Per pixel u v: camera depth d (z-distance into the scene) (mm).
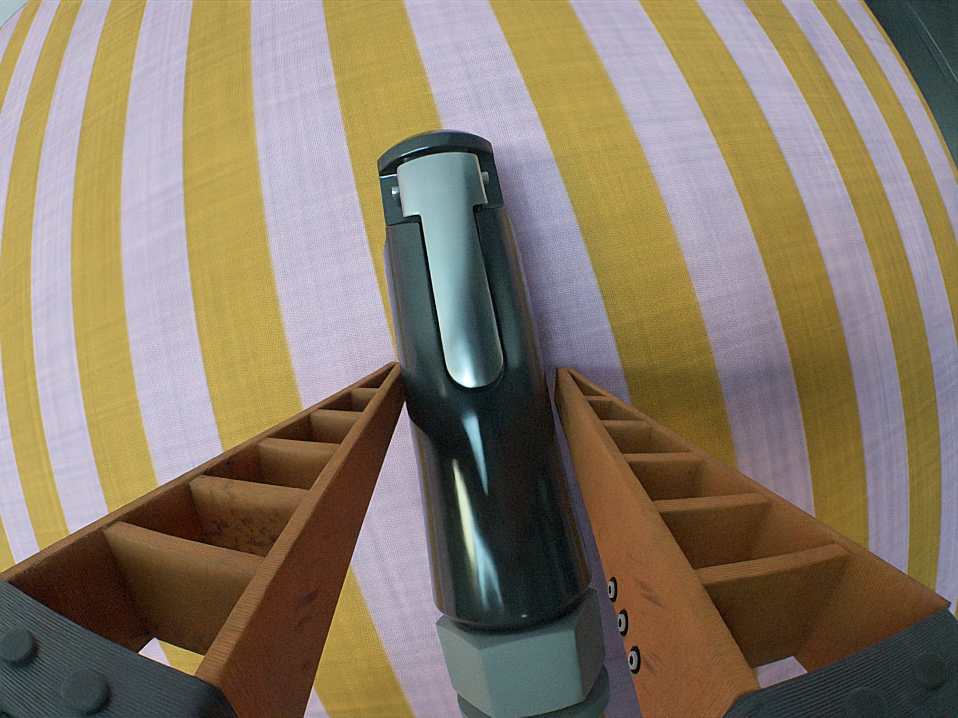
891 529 126
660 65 136
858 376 130
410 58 134
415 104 133
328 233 129
